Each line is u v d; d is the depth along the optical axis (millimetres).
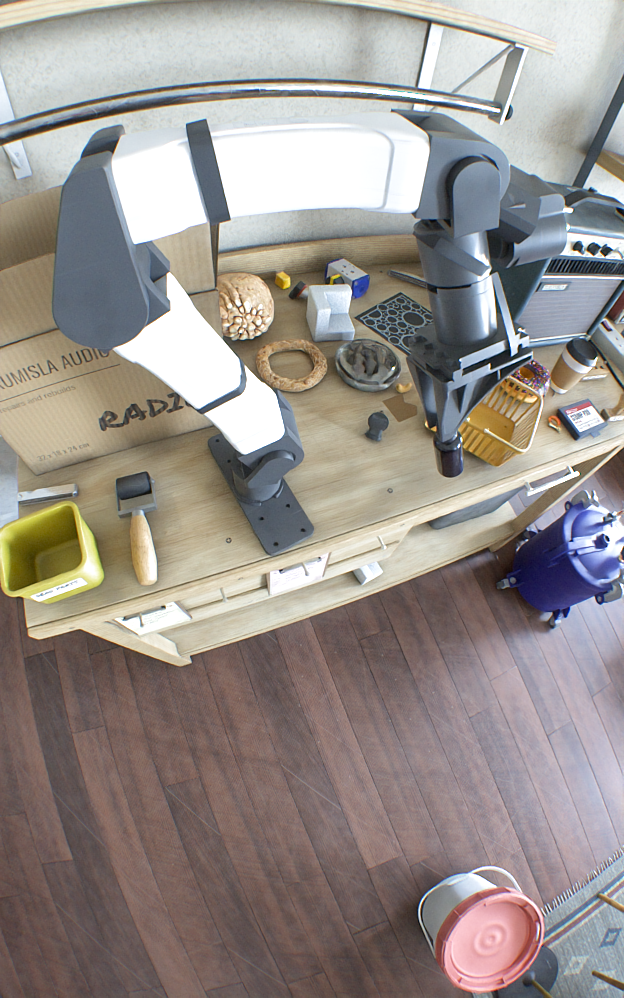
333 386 673
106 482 561
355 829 1059
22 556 463
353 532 556
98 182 160
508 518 1384
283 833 1041
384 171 204
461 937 726
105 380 461
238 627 1152
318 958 837
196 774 1108
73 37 322
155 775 1091
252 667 1285
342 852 1021
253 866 982
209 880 946
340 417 644
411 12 284
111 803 1028
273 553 523
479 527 1359
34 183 481
